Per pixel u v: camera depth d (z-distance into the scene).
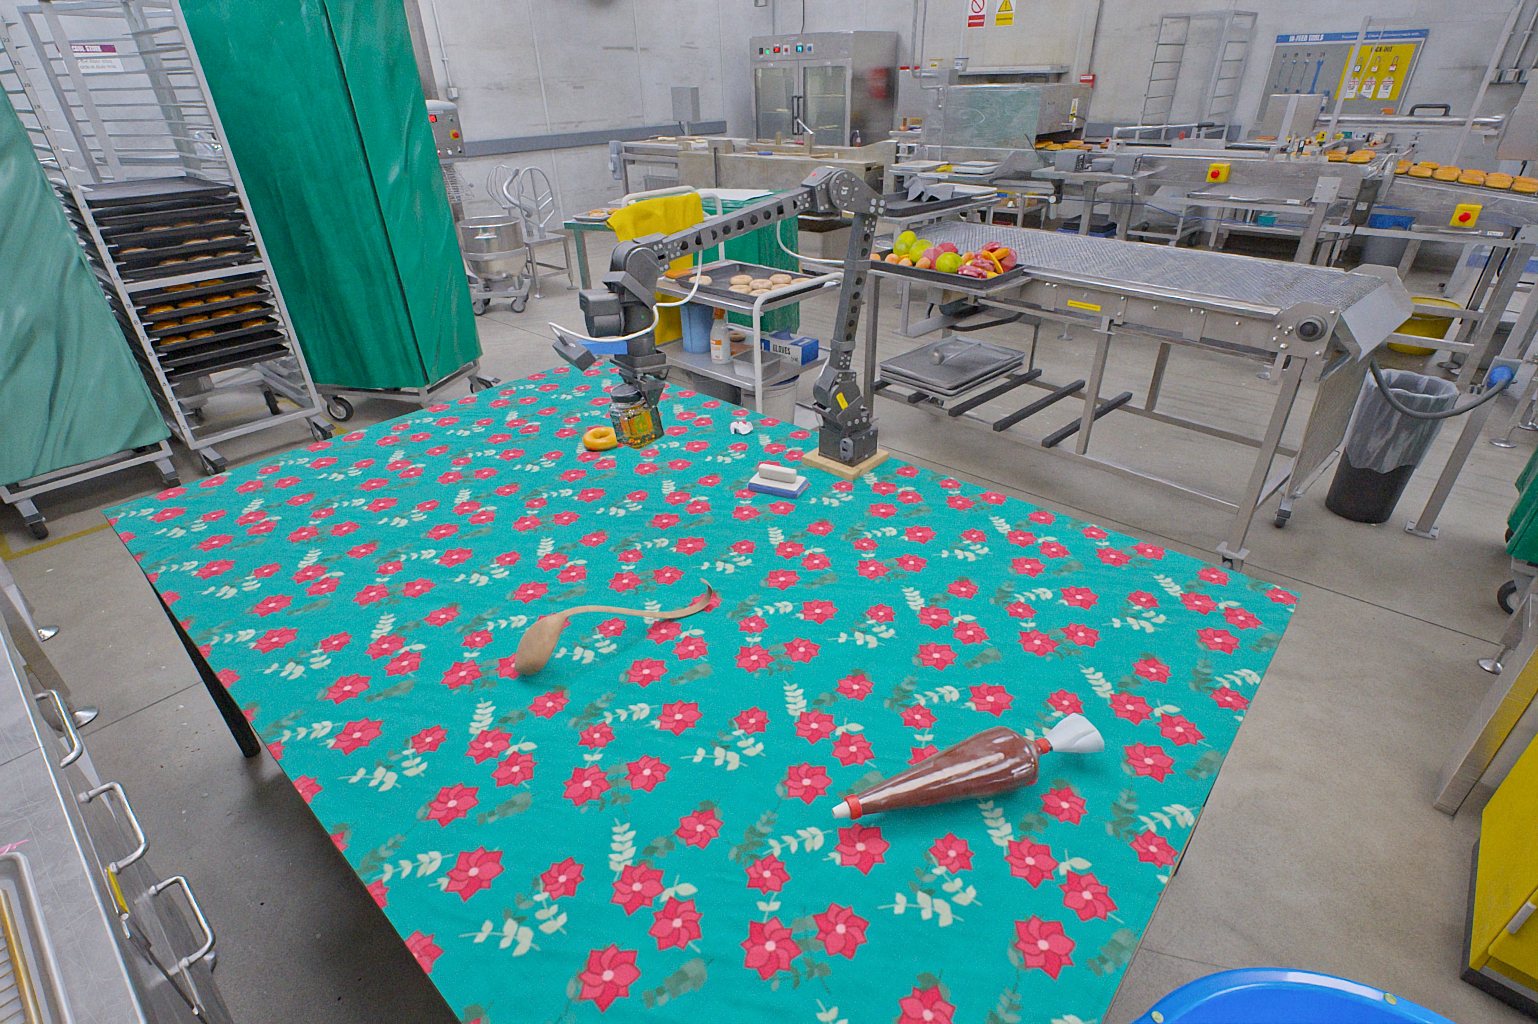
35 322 2.628
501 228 5.085
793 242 3.869
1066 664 1.079
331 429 3.394
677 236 1.240
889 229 7.907
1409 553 2.545
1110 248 2.717
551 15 6.939
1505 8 5.156
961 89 4.441
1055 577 1.262
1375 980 1.371
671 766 0.935
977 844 0.832
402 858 0.833
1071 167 3.977
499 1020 0.687
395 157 3.119
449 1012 1.359
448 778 0.927
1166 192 6.927
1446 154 5.623
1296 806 1.694
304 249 3.233
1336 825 1.650
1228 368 4.113
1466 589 2.367
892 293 5.648
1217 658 1.082
